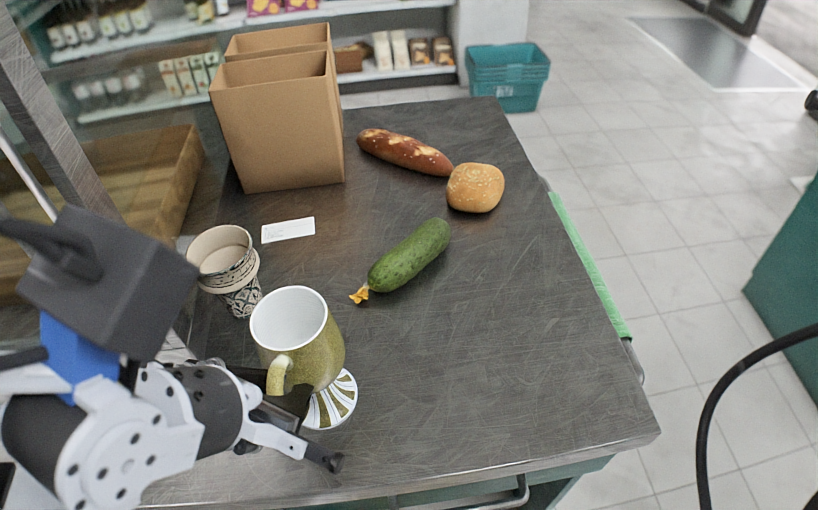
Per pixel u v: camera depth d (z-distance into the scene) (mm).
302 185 747
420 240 596
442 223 620
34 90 276
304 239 670
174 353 494
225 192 692
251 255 517
